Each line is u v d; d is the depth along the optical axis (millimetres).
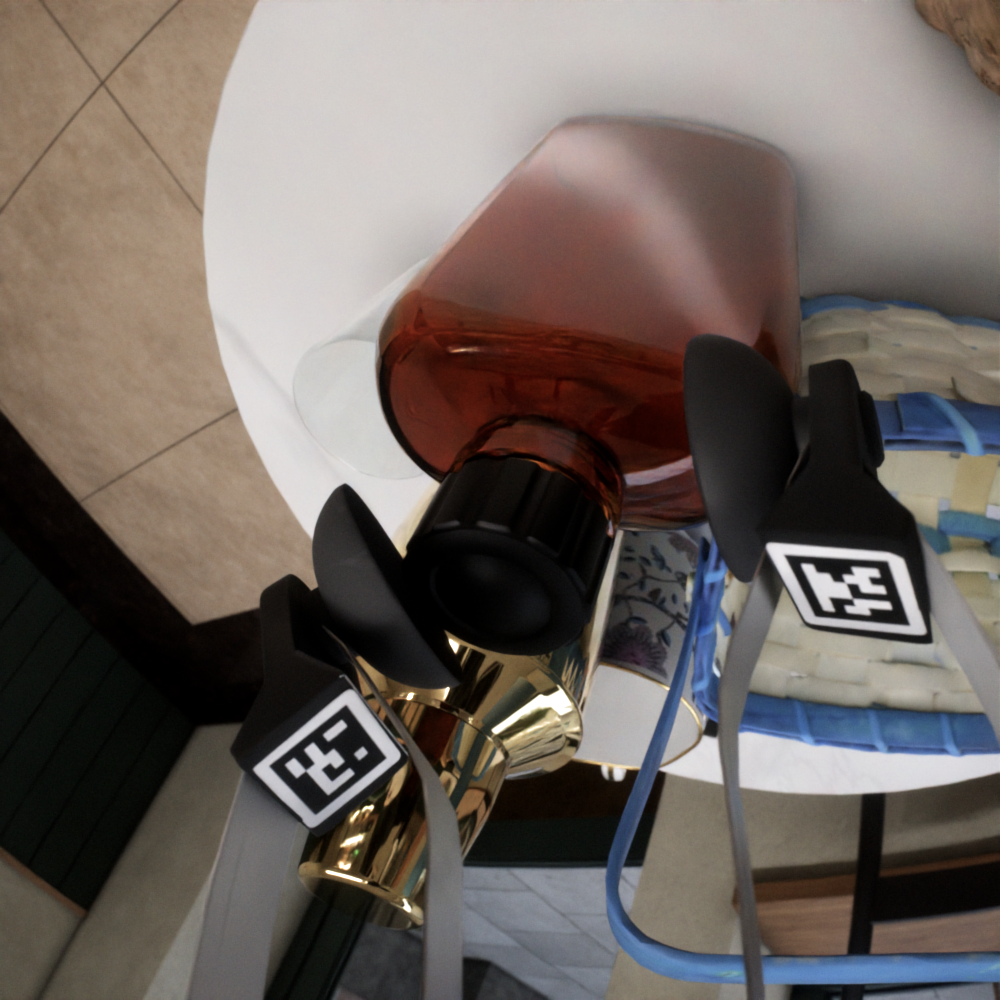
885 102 233
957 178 240
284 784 110
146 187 1223
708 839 1124
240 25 985
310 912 1895
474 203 316
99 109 1140
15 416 1770
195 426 1570
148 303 1394
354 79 293
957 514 317
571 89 272
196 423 1563
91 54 1070
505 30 263
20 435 1814
